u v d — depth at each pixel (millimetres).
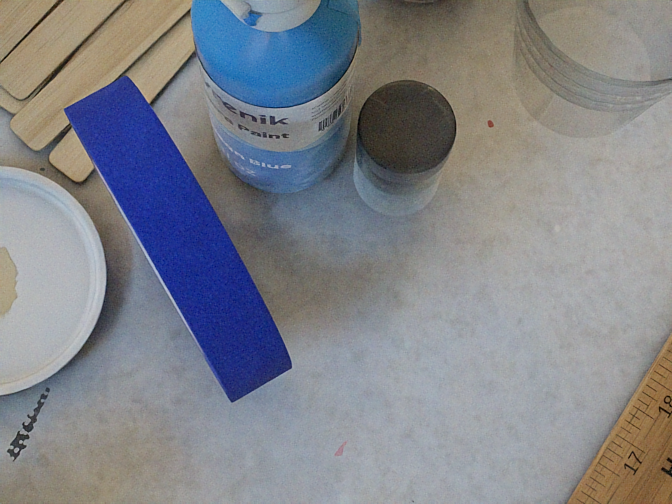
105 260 522
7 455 512
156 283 528
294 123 451
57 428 515
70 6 549
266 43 409
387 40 553
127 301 527
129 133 426
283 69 414
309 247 533
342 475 513
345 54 423
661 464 509
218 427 516
